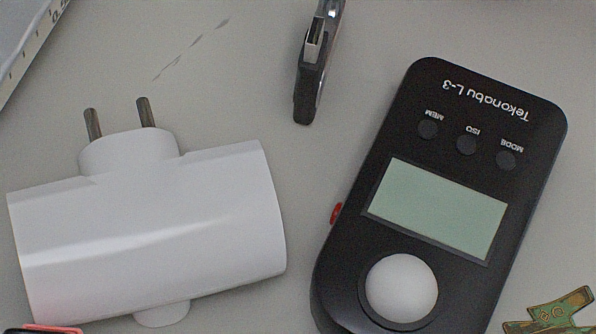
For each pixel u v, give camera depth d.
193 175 0.486
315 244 0.533
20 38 0.532
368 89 0.564
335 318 0.497
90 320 0.490
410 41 0.575
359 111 0.559
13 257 0.525
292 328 0.518
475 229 0.514
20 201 0.480
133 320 0.516
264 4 0.579
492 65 0.571
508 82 0.568
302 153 0.550
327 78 0.565
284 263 0.494
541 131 0.534
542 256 0.535
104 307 0.483
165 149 0.504
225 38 0.571
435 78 0.542
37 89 0.557
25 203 0.480
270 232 0.485
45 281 0.473
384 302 0.490
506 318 0.523
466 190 0.520
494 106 0.538
